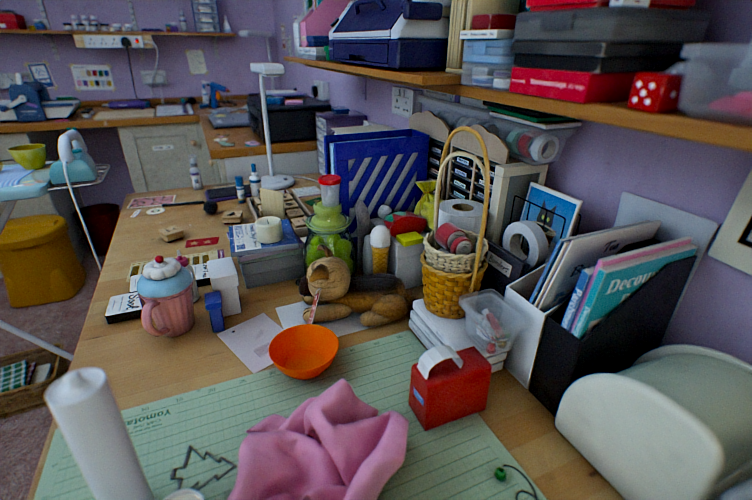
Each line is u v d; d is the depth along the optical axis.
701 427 0.415
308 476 0.521
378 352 0.758
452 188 0.972
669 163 0.625
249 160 1.709
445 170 0.985
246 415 0.628
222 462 0.558
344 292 0.820
